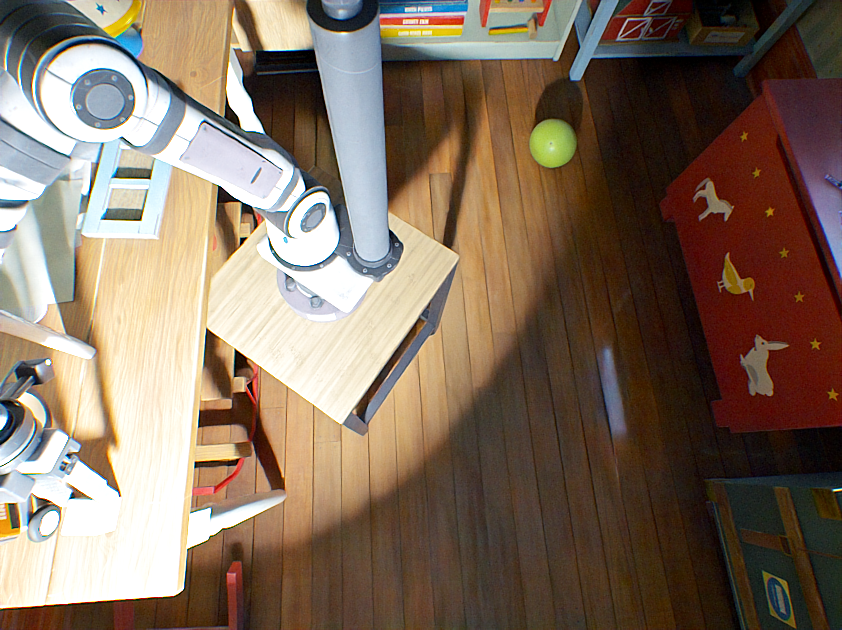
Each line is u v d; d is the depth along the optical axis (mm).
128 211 681
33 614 1042
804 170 1019
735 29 1620
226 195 1540
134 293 647
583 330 1433
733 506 1178
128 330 630
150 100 319
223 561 1198
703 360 1415
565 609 1190
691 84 1761
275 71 1696
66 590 531
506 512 1259
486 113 1685
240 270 863
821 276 994
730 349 1273
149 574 539
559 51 1735
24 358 613
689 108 1724
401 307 850
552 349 1410
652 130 1686
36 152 283
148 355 620
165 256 666
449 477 1283
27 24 256
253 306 841
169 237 676
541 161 1479
